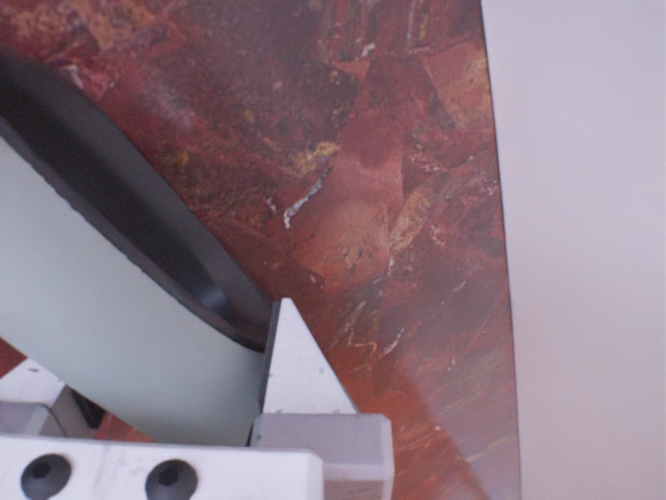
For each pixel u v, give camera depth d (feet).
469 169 0.574
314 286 0.586
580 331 0.636
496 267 0.742
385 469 0.239
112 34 0.325
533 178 0.532
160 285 0.272
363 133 0.474
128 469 0.181
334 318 0.643
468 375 0.957
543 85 0.422
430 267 0.665
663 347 0.470
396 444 1.025
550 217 0.545
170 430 0.294
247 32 0.365
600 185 0.427
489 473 1.567
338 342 0.683
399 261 0.627
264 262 0.526
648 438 0.610
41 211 0.213
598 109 0.374
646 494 0.717
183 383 0.281
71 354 0.238
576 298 0.595
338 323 0.654
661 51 0.288
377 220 0.561
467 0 0.428
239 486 0.176
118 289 0.245
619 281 0.483
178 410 0.285
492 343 0.911
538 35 0.389
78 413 0.307
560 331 0.699
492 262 0.728
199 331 0.293
